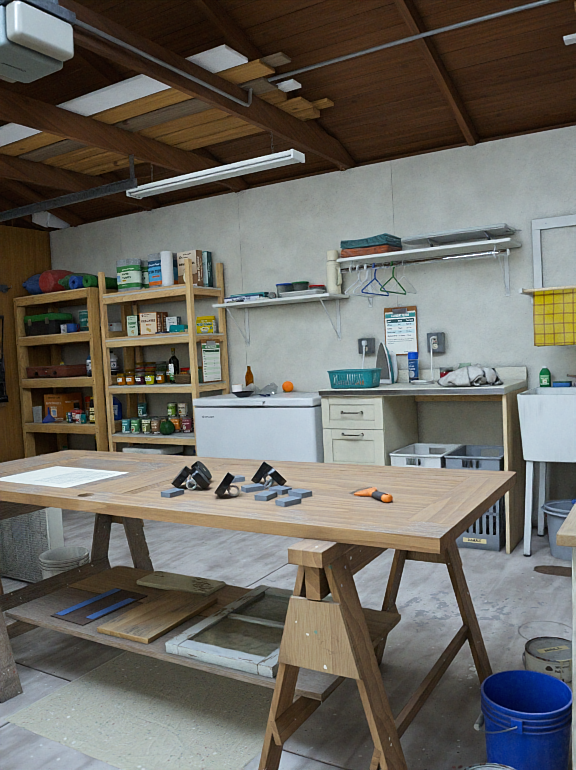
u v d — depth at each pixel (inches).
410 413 165.34
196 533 167.67
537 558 134.15
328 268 174.74
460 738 73.88
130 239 216.38
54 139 154.29
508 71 135.95
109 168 181.30
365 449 153.60
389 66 139.17
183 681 90.85
